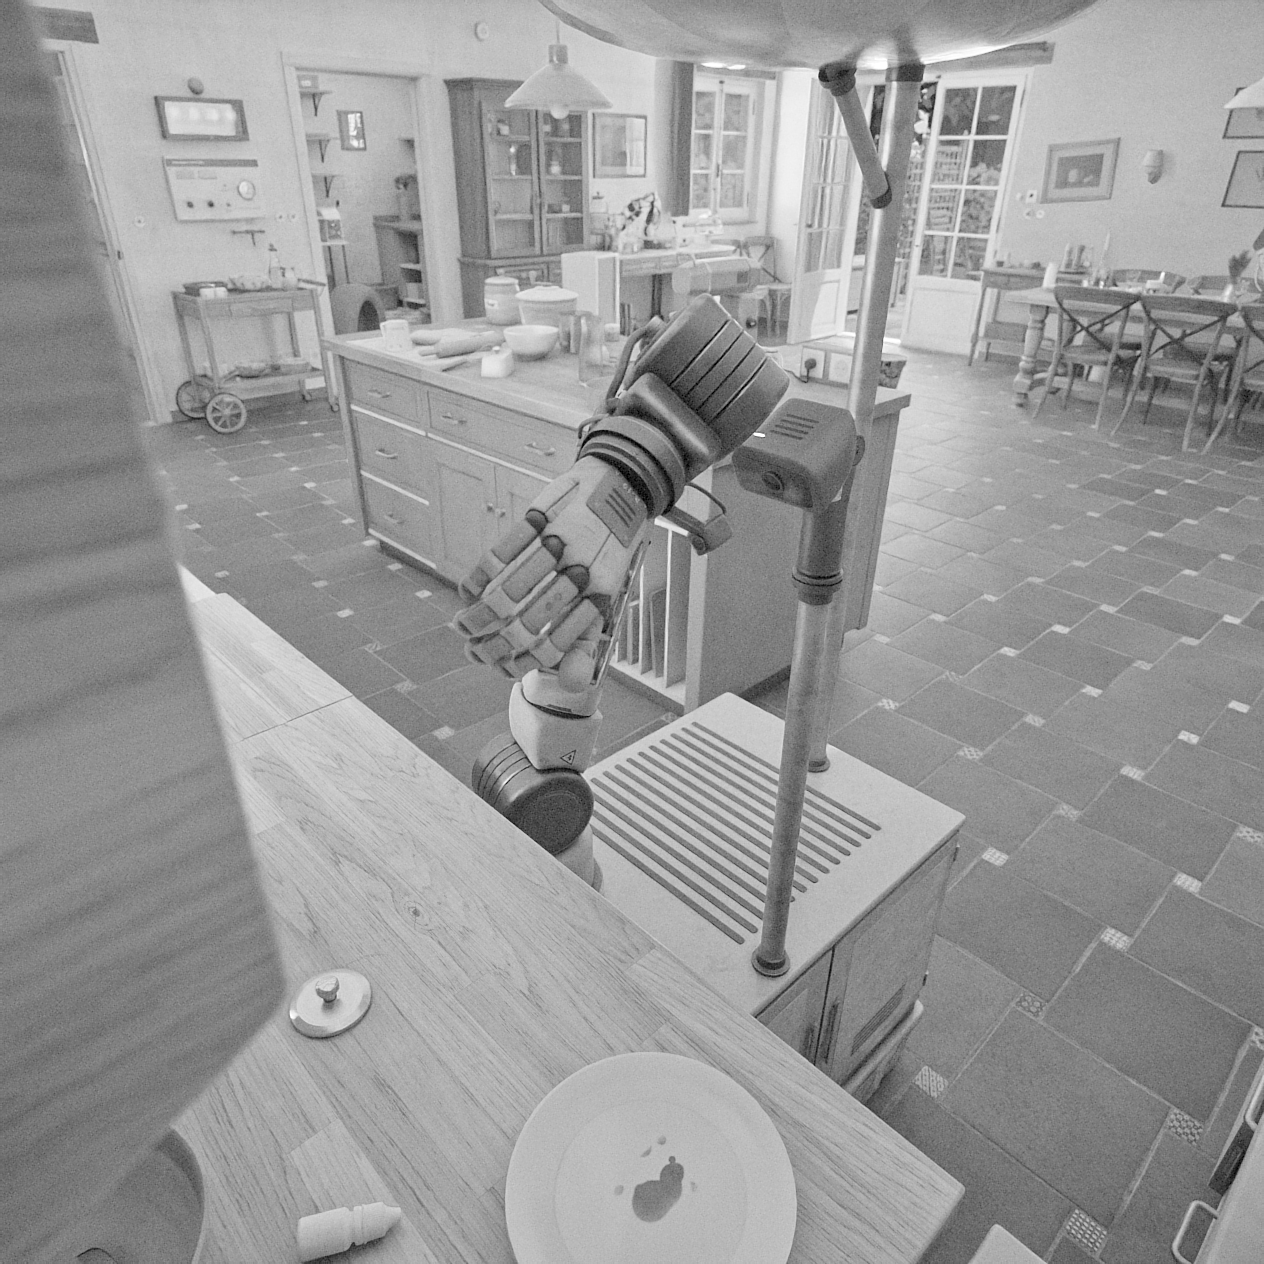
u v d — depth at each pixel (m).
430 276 6.780
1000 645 3.211
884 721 2.767
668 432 0.502
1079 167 6.857
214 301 5.252
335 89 9.251
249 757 1.067
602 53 7.033
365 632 3.251
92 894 0.145
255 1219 0.604
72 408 0.119
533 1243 0.572
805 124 8.392
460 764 2.549
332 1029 0.729
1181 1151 1.568
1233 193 6.224
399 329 3.228
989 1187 1.509
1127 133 6.566
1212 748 2.655
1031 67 6.904
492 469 2.955
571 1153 0.630
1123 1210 1.479
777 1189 0.602
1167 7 6.158
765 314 9.428
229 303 5.315
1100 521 4.339
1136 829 2.328
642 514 0.492
